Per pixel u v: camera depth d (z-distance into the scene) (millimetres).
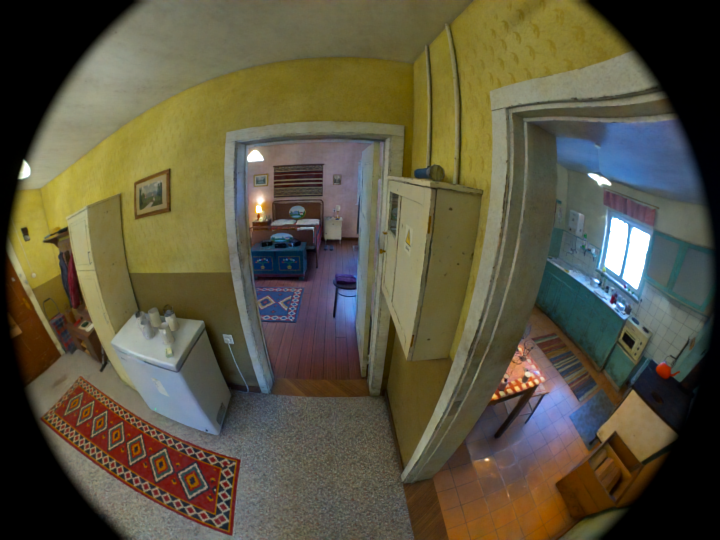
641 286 1307
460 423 888
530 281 621
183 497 658
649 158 477
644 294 1230
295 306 3447
